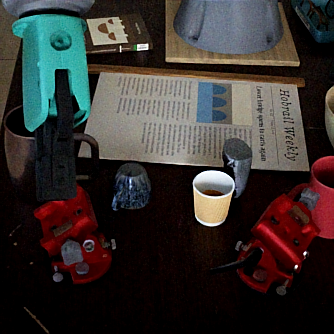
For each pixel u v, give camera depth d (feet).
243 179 3.536
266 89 4.548
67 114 2.105
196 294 3.126
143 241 3.391
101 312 3.008
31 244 3.325
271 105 4.397
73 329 2.919
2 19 10.309
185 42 4.966
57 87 2.154
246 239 3.438
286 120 4.269
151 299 3.087
